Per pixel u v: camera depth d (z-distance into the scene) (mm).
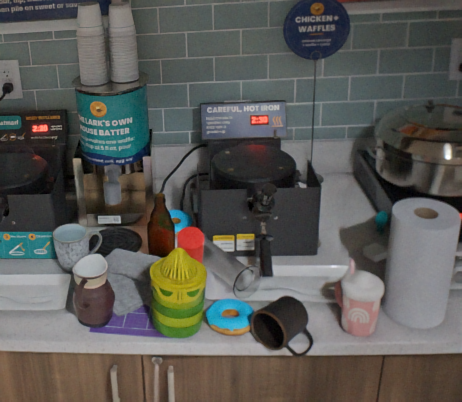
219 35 1769
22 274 1472
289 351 1159
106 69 1598
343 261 1427
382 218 1504
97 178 1847
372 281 1163
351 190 1733
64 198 1655
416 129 1485
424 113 1559
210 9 1746
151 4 1764
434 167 1443
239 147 1624
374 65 1736
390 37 1702
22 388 1372
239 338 1226
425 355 1198
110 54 1593
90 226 1677
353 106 1787
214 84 1823
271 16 1729
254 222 1450
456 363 1195
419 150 1451
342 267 1376
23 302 1391
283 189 1410
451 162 1414
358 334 1186
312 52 1684
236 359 1262
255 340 1215
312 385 1261
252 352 1214
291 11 1654
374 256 1407
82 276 1252
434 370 1208
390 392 1242
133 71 1596
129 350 1253
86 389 1347
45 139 1829
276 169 1485
